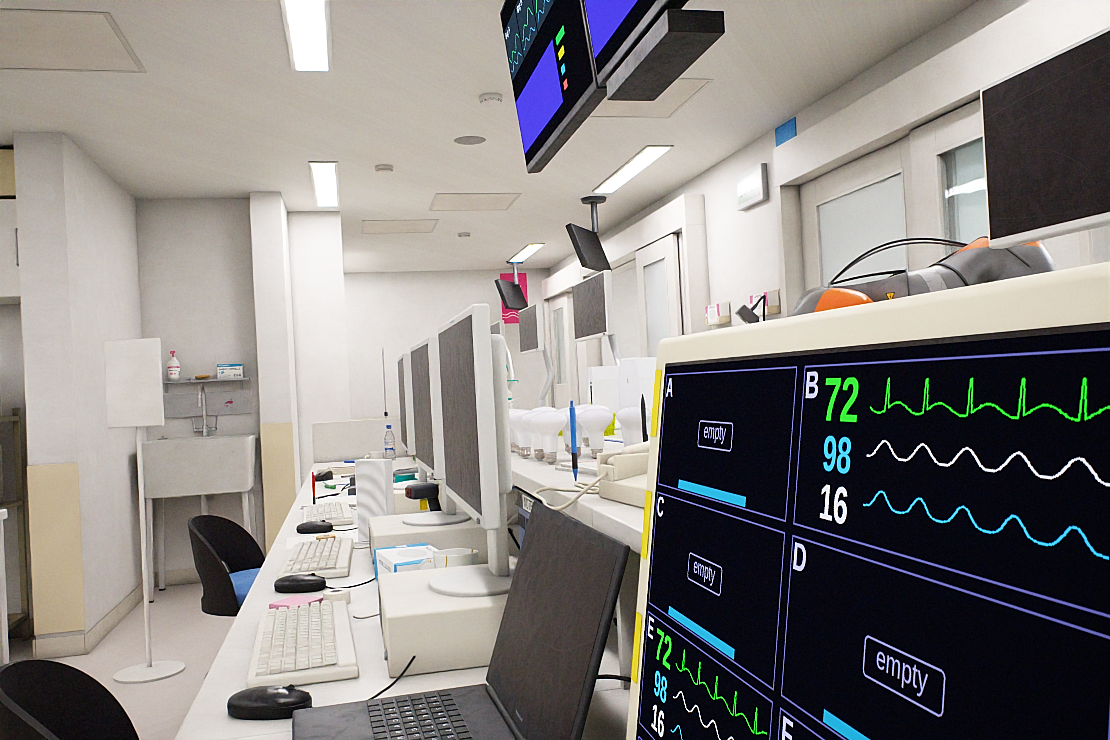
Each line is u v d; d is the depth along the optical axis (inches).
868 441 19.29
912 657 17.20
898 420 18.31
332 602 69.77
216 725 47.37
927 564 17.01
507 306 395.14
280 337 243.35
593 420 76.48
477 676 53.09
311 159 212.56
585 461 72.63
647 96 87.61
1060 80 45.91
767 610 23.04
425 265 405.02
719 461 26.83
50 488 179.17
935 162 145.57
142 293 243.60
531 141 121.50
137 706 147.40
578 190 262.72
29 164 180.12
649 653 31.14
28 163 180.08
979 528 15.73
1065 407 14.09
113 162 206.21
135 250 240.90
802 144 182.10
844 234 177.70
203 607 123.63
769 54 158.26
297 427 267.76
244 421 248.40
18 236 179.40
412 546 81.97
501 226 315.63
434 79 162.00
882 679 18.05
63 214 181.23
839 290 71.92
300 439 270.23
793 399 22.71
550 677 39.76
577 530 41.85
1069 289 14.31
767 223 211.79
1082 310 14.01
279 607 68.80
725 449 26.48
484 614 54.80
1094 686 13.09
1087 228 45.33
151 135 186.96
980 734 15.25
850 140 165.03
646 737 30.68
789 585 22.05
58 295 180.70
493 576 60.07
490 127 193.93
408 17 134.47
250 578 126.35
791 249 192.51
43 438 179.53
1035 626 14.28
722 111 191.15
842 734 19.25
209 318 247.08
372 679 53.56
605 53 87.10
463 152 213.41
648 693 30.88
